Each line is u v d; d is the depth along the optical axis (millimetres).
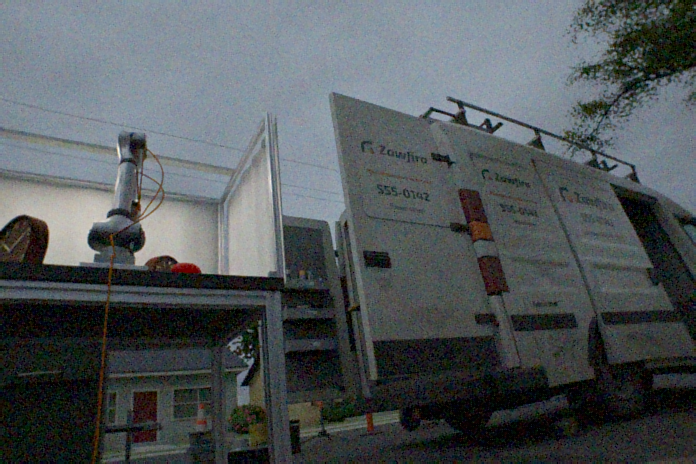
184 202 1665
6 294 747
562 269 3076
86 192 1481
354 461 3072
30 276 770
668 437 2174
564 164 4000
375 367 2027
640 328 3277
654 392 5368
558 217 3463
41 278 779
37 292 773
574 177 3965
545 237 3153
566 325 2784
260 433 4416
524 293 2720
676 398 4355
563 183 3795
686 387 6107
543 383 2439
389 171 2705
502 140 3604
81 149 1316
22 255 960
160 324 1204
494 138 3549
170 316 1137
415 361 2145
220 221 1678
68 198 1448
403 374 2084
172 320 1179
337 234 4601
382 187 2606
